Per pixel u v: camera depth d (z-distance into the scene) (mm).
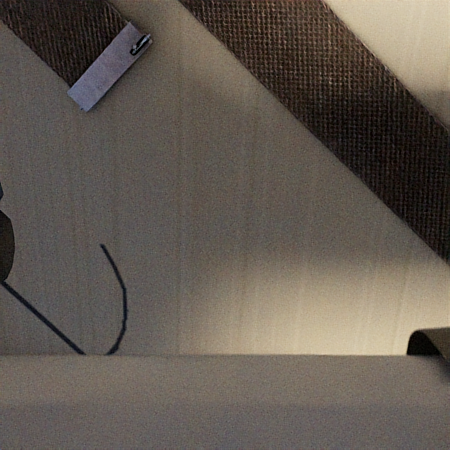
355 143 147
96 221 167
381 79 140
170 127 153
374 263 160
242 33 140
